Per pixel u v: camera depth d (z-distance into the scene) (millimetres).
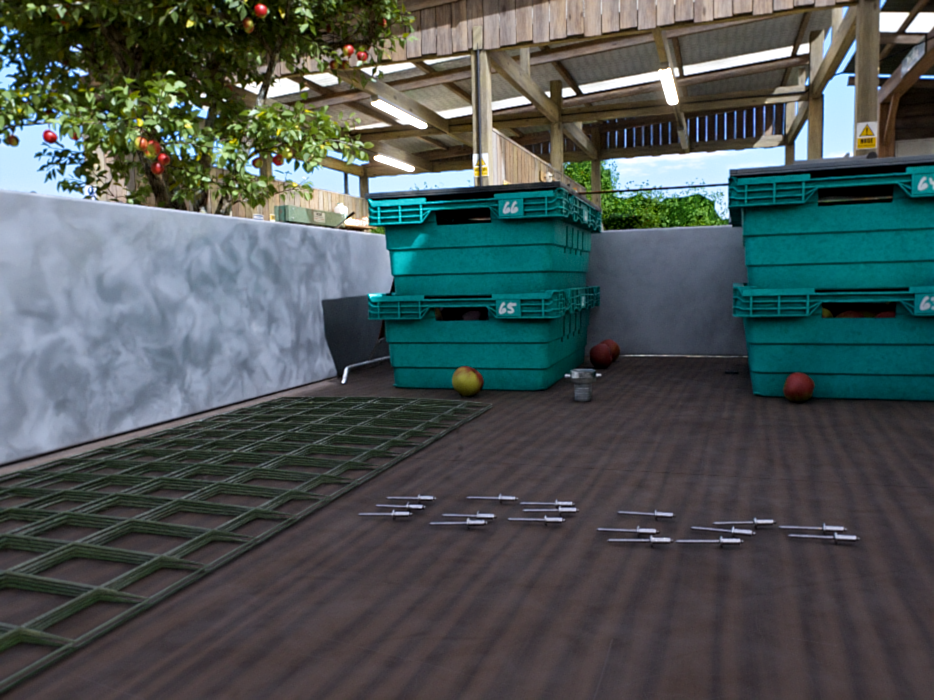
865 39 4722
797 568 550
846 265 1245
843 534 619
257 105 4167
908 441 948
